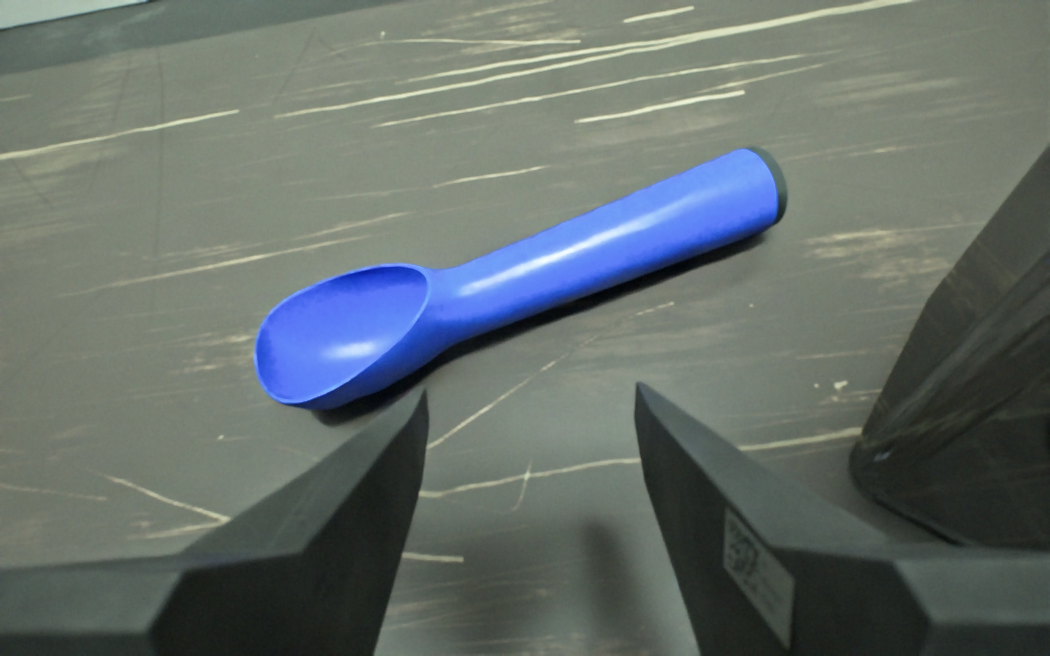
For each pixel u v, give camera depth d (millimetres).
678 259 199
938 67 256
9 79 368
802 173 231
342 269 235
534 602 156
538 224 234
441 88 298
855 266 203
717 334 195
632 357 194
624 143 255
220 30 370
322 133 290
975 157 223
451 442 185
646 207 190
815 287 200
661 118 261
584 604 154
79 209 281
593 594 155
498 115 279
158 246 258
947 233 205
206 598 54
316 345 202
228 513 182
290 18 366
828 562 59
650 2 318
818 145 238
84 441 205
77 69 363
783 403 178
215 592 55
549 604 155
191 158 293
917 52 263
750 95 262
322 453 189
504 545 165
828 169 230
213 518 182
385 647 154
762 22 293
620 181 242
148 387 214
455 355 204
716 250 215
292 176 274
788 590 66
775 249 211
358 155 276
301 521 77
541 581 158
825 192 224
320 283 193
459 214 244
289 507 80
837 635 58
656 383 187
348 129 289
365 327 207
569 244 188
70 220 277
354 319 205
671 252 194
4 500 195
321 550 76
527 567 161
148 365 220
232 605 58
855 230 211
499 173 255
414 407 113
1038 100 236
